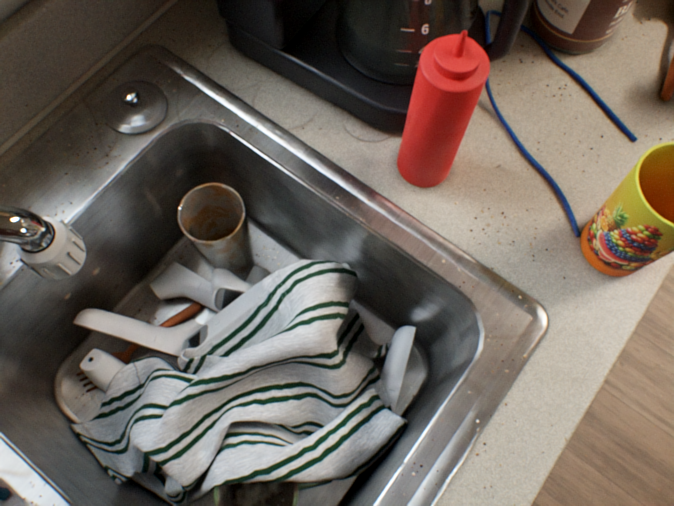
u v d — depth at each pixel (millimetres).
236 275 729
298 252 752
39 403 641
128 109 610
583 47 645
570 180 597
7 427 521
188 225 654
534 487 489
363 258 634
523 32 668
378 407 620
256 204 722
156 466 602
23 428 546
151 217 680
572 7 603
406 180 591
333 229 628
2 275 549
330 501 648
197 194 640
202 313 726
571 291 553
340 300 613
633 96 637
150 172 630
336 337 663
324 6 622
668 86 629
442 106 464
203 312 726
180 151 650
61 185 585
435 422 505
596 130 620
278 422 592
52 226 386
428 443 498
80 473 549
